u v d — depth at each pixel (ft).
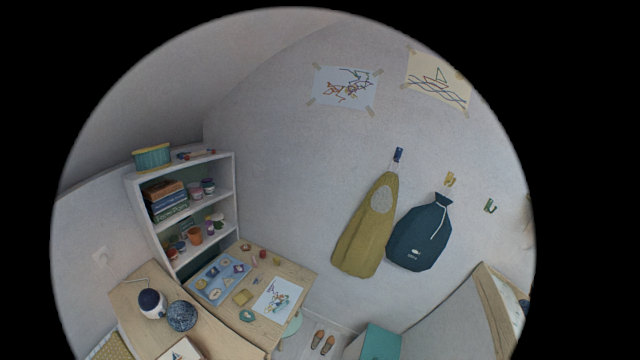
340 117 1.337
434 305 1.923
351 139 1.431
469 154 0.843
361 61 0.847
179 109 1.413
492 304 0.825
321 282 2.871
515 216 0.721
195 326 1.539
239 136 1.992
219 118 1.927
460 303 1.373
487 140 0.633
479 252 1.207
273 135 1.787
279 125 1.674
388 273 2.098
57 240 0.625
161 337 1.322
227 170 2.330
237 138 2.025
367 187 1.649
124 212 1.508
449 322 1.434
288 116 1.559
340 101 1.224
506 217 0.817
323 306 3.250
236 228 3.029
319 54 0.943
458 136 0.824
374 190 1.535
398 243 1.657
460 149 0.880
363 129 1.309
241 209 2.823
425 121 0.942
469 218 1.146
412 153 1.198
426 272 1.769
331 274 2.648
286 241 2.726
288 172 2.010
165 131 1.709
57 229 0.605
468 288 1.319
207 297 2.021
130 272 1.848
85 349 0.974
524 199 0.561
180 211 1.843
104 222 1.255
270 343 1.731
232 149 2.177
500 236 0.946
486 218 1.005
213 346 1.420
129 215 1.598
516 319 0.541
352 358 2.306
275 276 2.525
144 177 1.158
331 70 1.031
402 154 1.259
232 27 0.503
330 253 2.423
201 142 2.653
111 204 1.281
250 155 2.108
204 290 2.095
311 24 0.631
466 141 0.796
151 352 1.155
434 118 0.872
